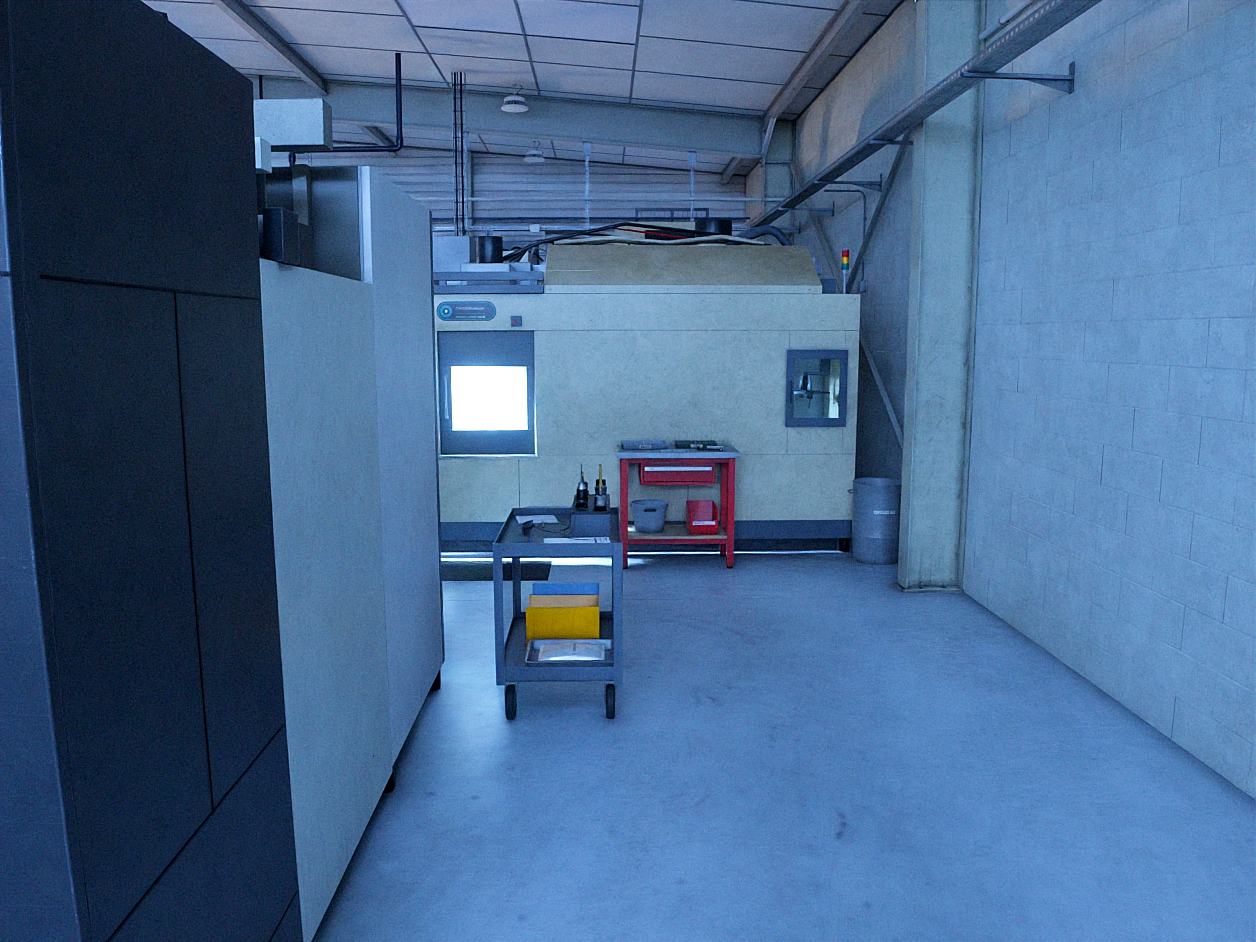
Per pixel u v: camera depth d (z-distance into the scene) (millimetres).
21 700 1290
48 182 1288
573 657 4176
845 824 3259
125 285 1510
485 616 5757
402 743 3630
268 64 10886
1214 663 3610
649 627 5535
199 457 1806
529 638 4443
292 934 2298
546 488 7329
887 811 3345
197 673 1786
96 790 1408
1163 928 2616
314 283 2544
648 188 15626
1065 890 2826
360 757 2996
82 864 1362
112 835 1451
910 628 5485
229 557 1952
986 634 5357
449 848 3111
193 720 1763
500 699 4426
